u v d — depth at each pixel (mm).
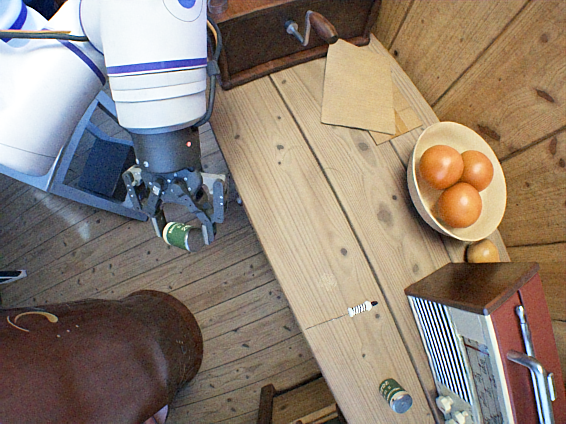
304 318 351
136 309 731
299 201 394
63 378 291
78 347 379
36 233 1107
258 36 365
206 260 1087
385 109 427
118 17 136
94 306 575
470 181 315
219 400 924
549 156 249
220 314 1028
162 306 911
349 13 383
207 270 1076
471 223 298
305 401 724
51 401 240
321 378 840
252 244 1105
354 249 375
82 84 196
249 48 383
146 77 166
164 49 160
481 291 212
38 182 522
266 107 436
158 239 1109
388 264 369
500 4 218
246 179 403
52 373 280
